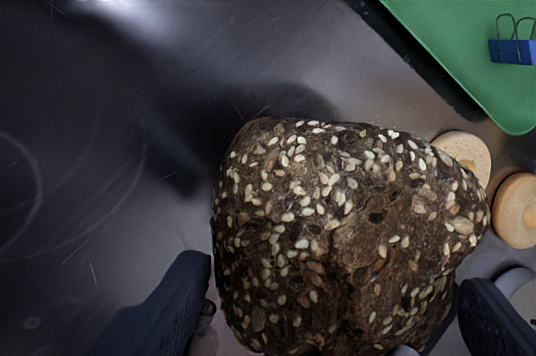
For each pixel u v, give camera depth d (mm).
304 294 107
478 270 251
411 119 215
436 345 238
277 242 108
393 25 204
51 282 144
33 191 139
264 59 174
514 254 266
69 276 146
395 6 194
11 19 132
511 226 245
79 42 141
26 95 136
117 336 84
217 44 164
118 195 151
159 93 155
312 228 107
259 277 110
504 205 244
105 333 85
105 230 150
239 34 168
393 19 204
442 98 224
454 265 128
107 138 148
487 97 234
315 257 106
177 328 96
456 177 121
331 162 112
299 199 109
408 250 112
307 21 182
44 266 142
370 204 110
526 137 262
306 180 111
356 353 125
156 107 155
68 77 140
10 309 139
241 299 117
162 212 159
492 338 114
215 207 126
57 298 145
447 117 227
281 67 178
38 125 138
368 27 197
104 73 145
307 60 183
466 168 130
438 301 131
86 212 147
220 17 163
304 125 126
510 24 242
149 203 156
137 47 150
